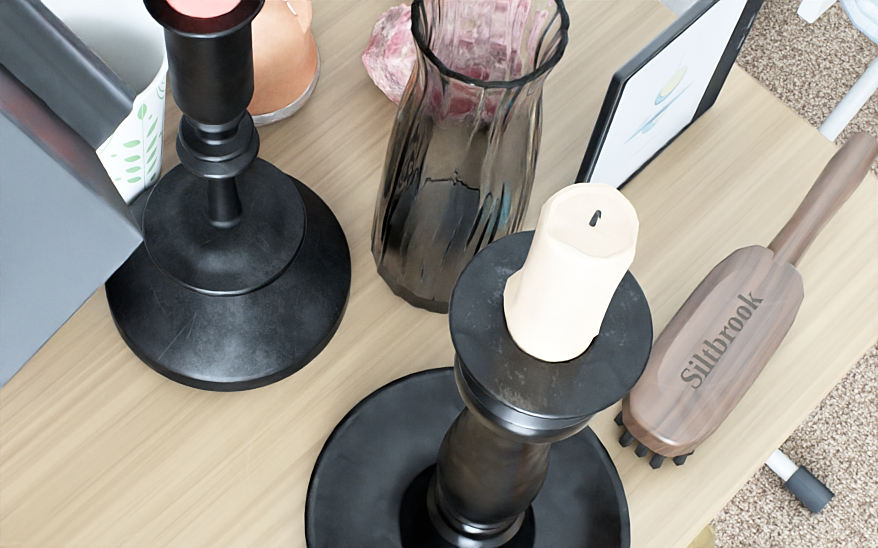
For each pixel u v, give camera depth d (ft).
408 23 2.411
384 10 2.686
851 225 2.551
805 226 2.377
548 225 1.349
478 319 1.542
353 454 2.246
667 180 2.562
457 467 1.879
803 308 2.464
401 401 2.292
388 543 2.198
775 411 2.369
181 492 2.218
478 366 1.515
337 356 2.348
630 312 1.564
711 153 2.598
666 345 2.253
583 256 1.330
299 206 2.229
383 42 2.448
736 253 2.347
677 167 2.577
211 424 2.274
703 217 2.533
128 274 2.301
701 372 2.233
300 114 2.562
